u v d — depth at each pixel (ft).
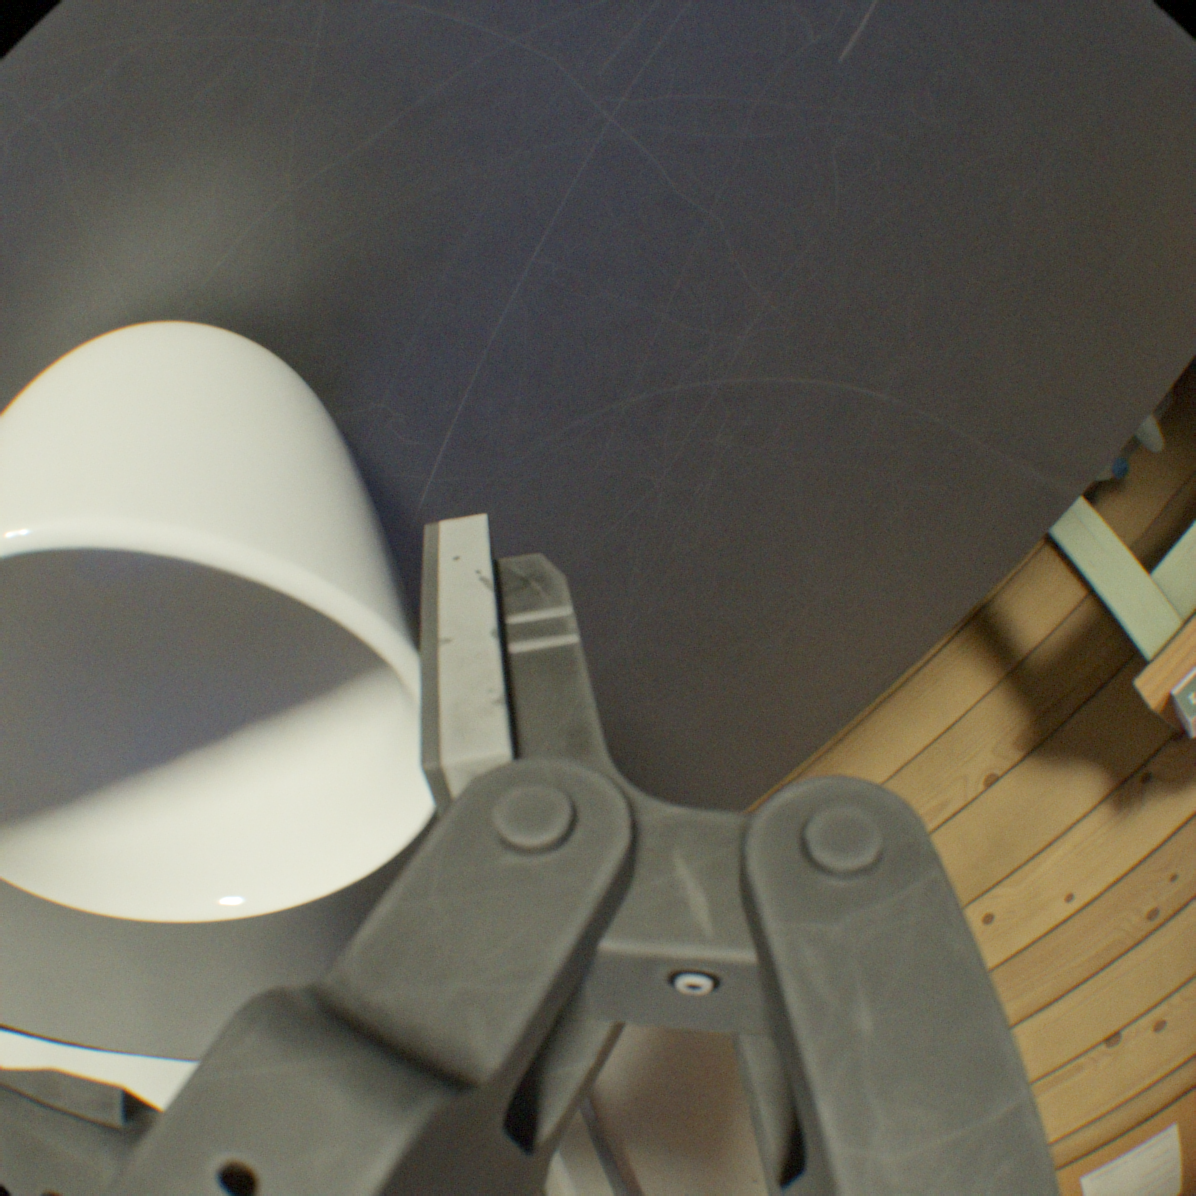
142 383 0.205
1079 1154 2.047
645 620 0.593
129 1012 0.946
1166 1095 1.825
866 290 0.420
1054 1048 2.433
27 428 0.176
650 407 0.443
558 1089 0.164
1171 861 2.287
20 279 0.234
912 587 0.691
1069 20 0.256
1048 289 0.455
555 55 0.264
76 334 0.275
